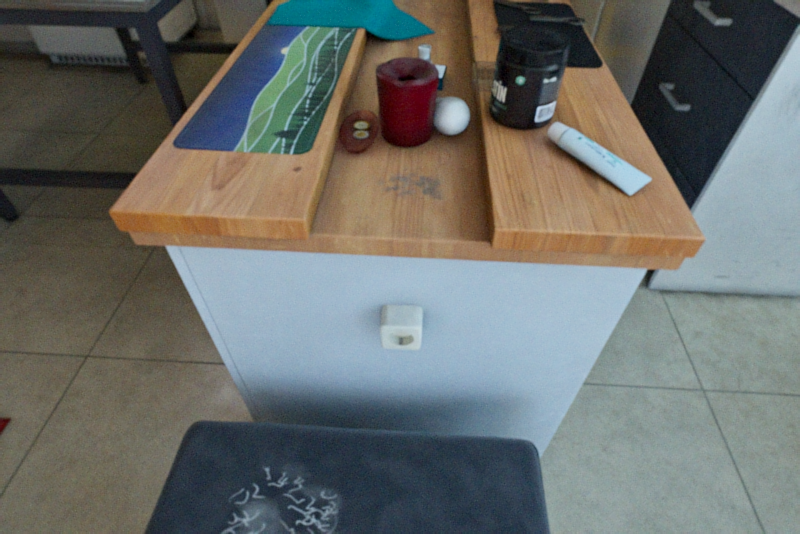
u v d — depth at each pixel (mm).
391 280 661
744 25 1164
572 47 911
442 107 712
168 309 1497
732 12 1213
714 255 1460
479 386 861
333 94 768
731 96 1201
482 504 693
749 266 1486
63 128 2256
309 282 673
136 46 2447
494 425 973
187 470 727
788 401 1302
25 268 1612
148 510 1085
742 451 1202
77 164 2049
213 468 729
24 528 1055
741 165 1224
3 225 1764
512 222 550
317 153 646
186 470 727
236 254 639
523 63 628
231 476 720
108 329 1439
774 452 1201
